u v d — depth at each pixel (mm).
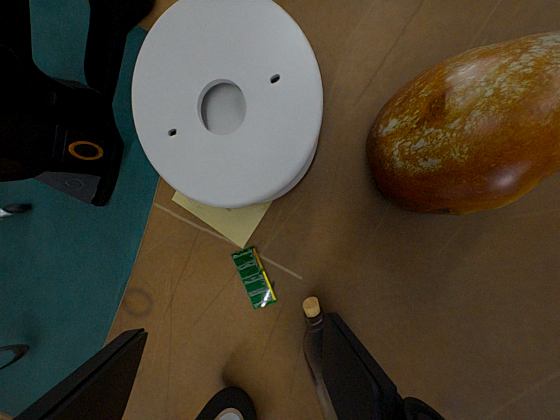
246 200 110
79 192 170
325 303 160
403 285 147
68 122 148
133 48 164
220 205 114
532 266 133
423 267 143
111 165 173
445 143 85
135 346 63
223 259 173
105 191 178
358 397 58
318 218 153
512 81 75
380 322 153
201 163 114
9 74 133
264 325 172
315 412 171
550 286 133
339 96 141
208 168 113
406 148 97
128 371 63
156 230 182
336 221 151
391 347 154
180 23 112
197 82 112
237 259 168
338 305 158
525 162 79
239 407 170
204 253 176
